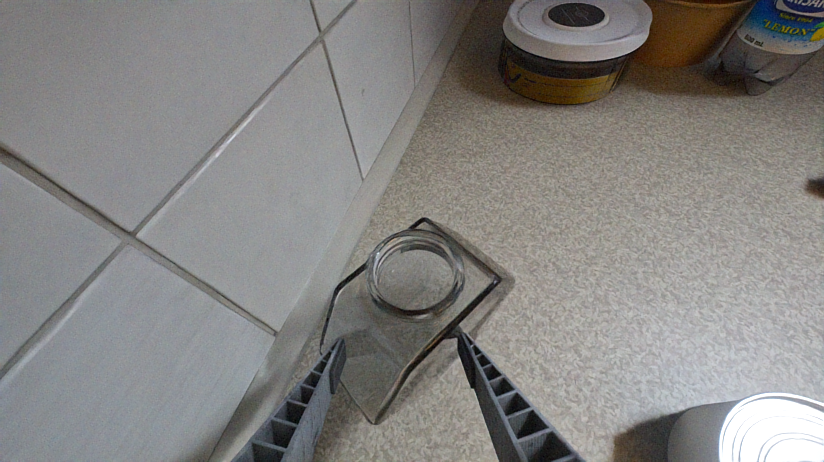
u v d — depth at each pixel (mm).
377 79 276
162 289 134
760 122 328
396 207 312
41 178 93
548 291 251
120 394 128
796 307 227
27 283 93
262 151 169
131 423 135
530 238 279
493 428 108
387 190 326
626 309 237
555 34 338
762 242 256
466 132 363
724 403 177
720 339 220
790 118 327
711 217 273
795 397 161
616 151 325
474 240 283
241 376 197
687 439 176
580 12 356
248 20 142
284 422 100
